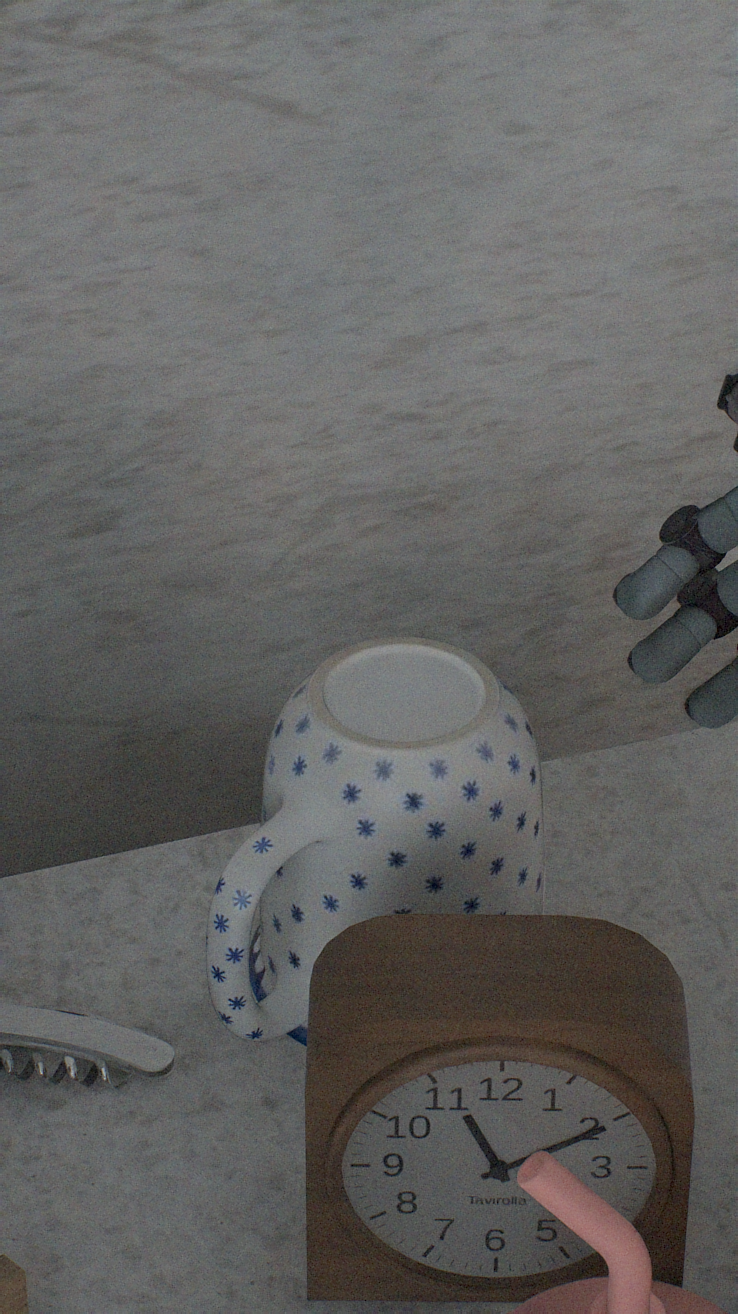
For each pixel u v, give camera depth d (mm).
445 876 991
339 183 1163
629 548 1292
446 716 996
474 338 1216
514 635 1295
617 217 1209
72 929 1071
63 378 1167
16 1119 1004
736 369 1263
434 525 1255
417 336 1207
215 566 1231
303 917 1008
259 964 1048
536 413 1243
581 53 1168
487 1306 950
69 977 1053
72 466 1188
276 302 1180
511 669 1304
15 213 1127
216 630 1247
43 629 1220
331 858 991
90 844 1280
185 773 1277
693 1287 957
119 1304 948
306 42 1130
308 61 1134
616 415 1256
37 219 1131
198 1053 1028
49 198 1128
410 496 1244
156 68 1116
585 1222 786
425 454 1236
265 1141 999
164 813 1284
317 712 993
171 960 1060
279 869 1010
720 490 1292
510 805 995
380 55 1142
